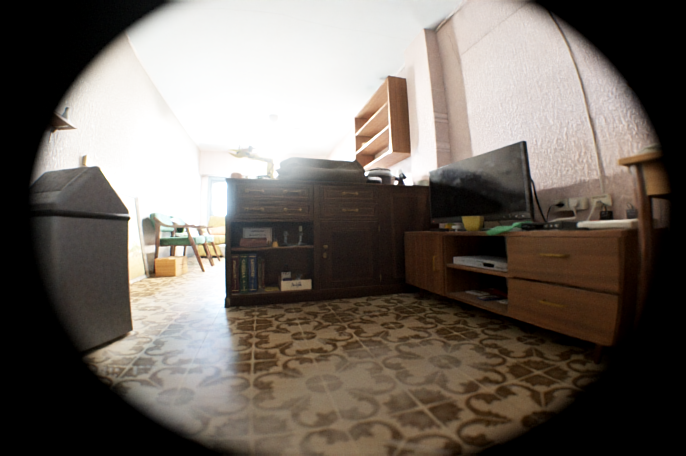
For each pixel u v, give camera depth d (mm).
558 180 1255
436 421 550
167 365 803
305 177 1716
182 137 4135
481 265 1223
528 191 1188
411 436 502
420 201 1957
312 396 672
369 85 3139
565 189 1221
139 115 2554
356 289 1765
